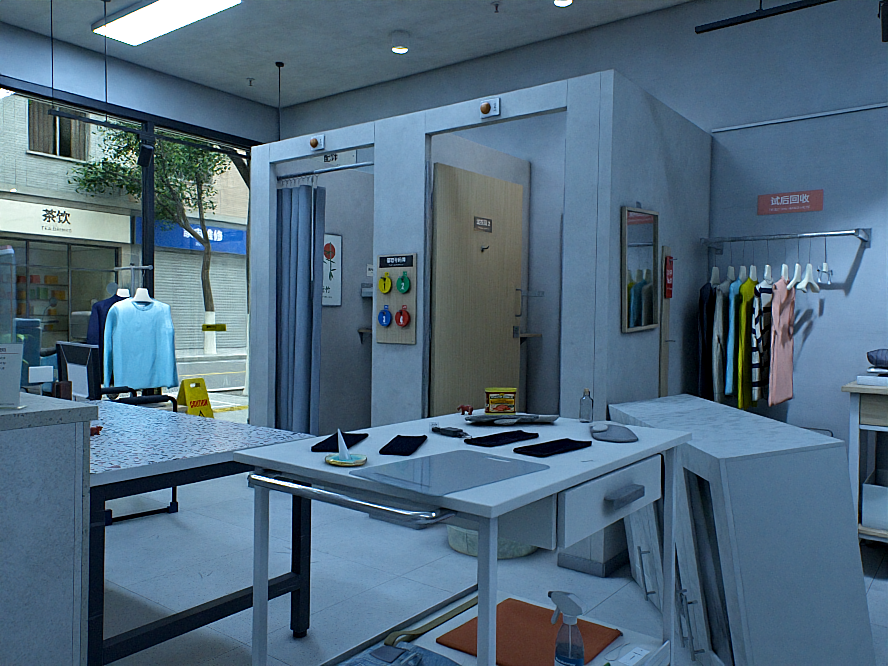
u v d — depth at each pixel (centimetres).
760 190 395.0
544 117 477.3
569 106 315.6
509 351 426.3
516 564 322.3
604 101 305.4
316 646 241.0
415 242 371.1
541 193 479.3
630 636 200.0
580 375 313.6
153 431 253.6
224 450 220.2
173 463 205.1
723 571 202.3
